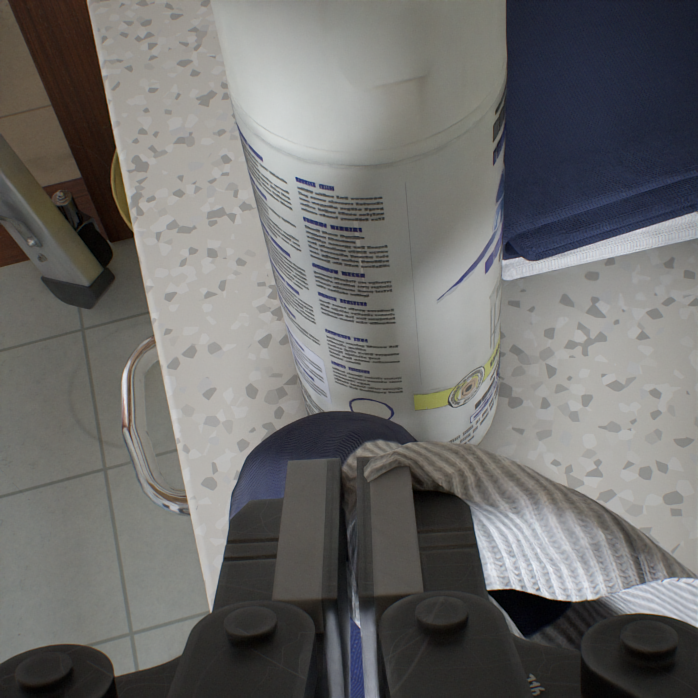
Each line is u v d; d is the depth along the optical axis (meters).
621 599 0.175
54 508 1.300
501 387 0.406
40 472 1.327
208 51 0.512
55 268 1.392
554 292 0.426
